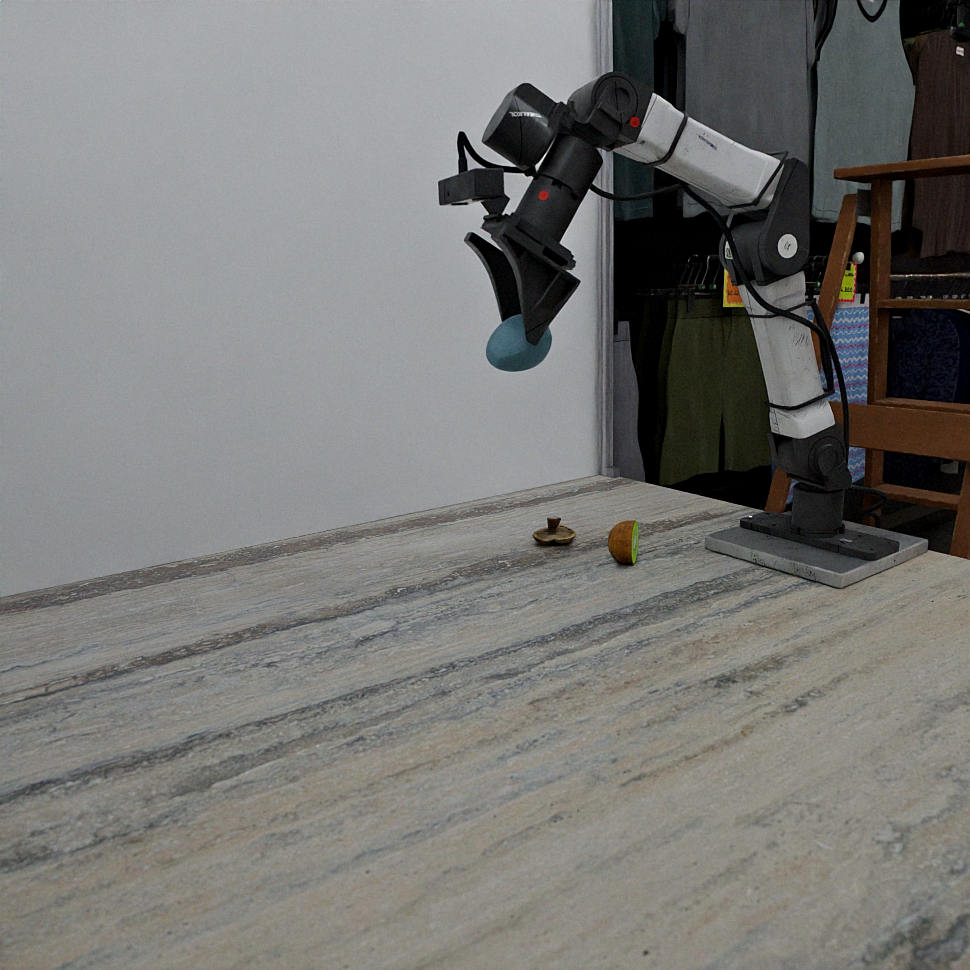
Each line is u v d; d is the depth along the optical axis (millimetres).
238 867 506
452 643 826
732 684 721
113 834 539
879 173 1886
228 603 950
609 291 1444
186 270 1046
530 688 728
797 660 761
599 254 1432
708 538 1081
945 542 3372
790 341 957
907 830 516
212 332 1079
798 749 615
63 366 982
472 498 1373
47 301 959
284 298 1127
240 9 1022
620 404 1966
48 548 1008
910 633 807
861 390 2530
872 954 419
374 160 1166
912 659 751
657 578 987
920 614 851
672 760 609
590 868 497
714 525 1192
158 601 962
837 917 447
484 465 1376
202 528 1119
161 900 477
